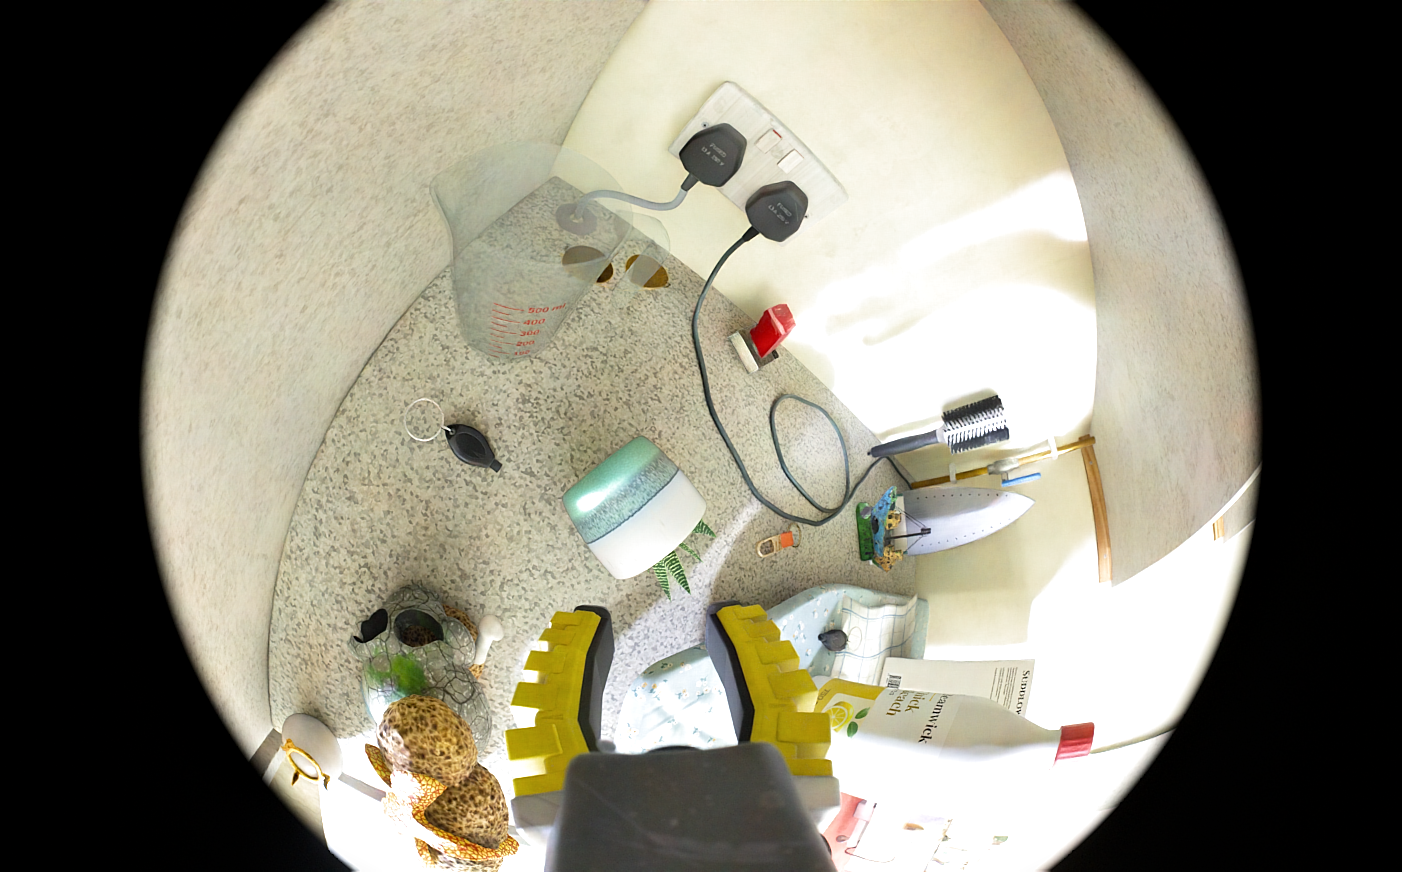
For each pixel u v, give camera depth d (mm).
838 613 301
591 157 269
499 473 202
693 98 203
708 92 196
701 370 336
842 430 492
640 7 116
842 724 174
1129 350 138
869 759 135
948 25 72
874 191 237
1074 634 237
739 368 378
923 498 489
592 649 82
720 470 321
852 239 289
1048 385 325
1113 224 88
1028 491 442
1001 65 76
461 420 193
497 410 211
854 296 348
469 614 161
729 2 116
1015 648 322
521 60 94
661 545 177
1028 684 168
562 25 88
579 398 253
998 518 373
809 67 156
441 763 55
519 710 52
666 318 330
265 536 67
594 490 177
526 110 145
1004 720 98
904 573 536
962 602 460
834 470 449
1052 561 342
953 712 130
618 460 184
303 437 102
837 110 183
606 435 259
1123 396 176
